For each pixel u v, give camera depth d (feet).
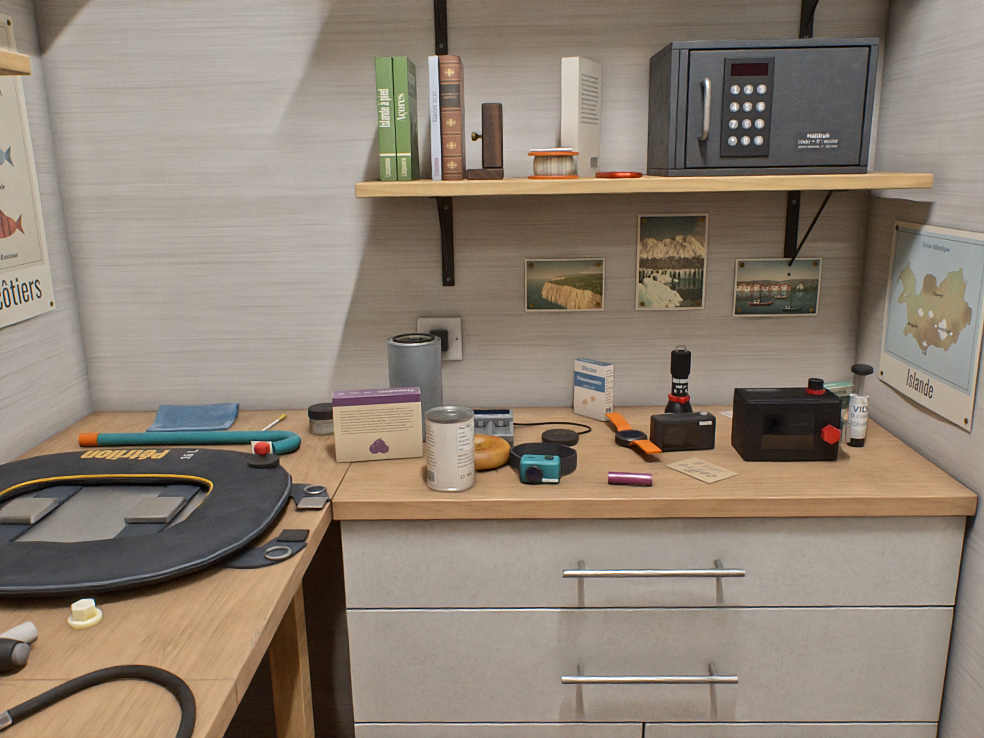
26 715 2.338
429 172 4.906
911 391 4.377
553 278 5.036
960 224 3.914
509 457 4.222
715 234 4.962
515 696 4.132
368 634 4.061
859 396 4.368
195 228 5.018
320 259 5.049
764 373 5.171
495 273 5.049
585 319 5.108
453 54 4.738
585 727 4.168
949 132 4.003
